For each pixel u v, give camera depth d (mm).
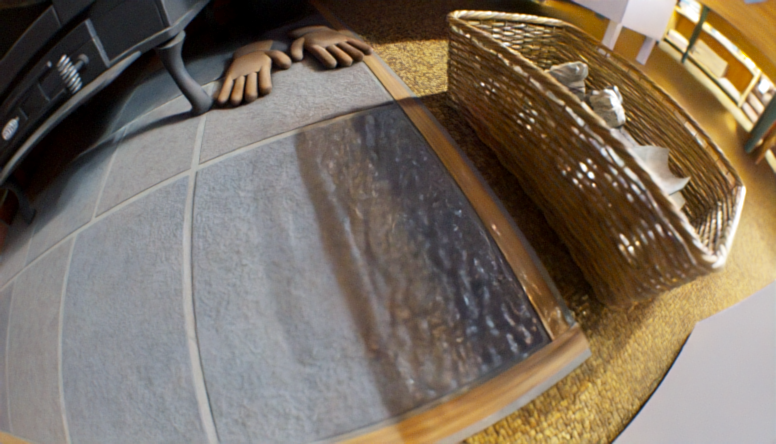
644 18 464
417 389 188
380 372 195
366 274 239
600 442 149
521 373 190
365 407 180
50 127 172
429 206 277
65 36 136
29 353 137
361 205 277
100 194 300
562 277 239
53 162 382
